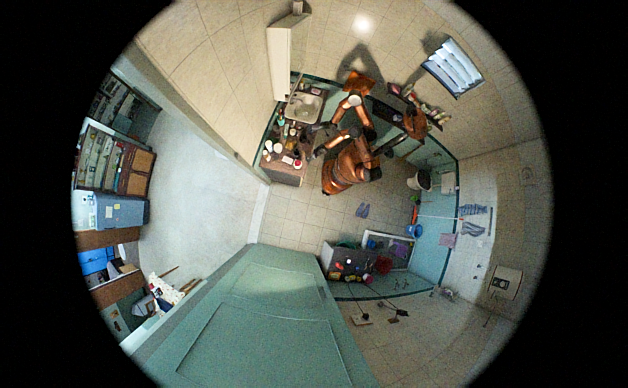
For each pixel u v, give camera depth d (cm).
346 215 211.6
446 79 54.9
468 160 126.3
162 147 161.4
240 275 91.0
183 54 11.0
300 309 71.2
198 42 11.9
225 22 12.8
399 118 123.5
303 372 25.6
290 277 113.3
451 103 73.0
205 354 18.8
